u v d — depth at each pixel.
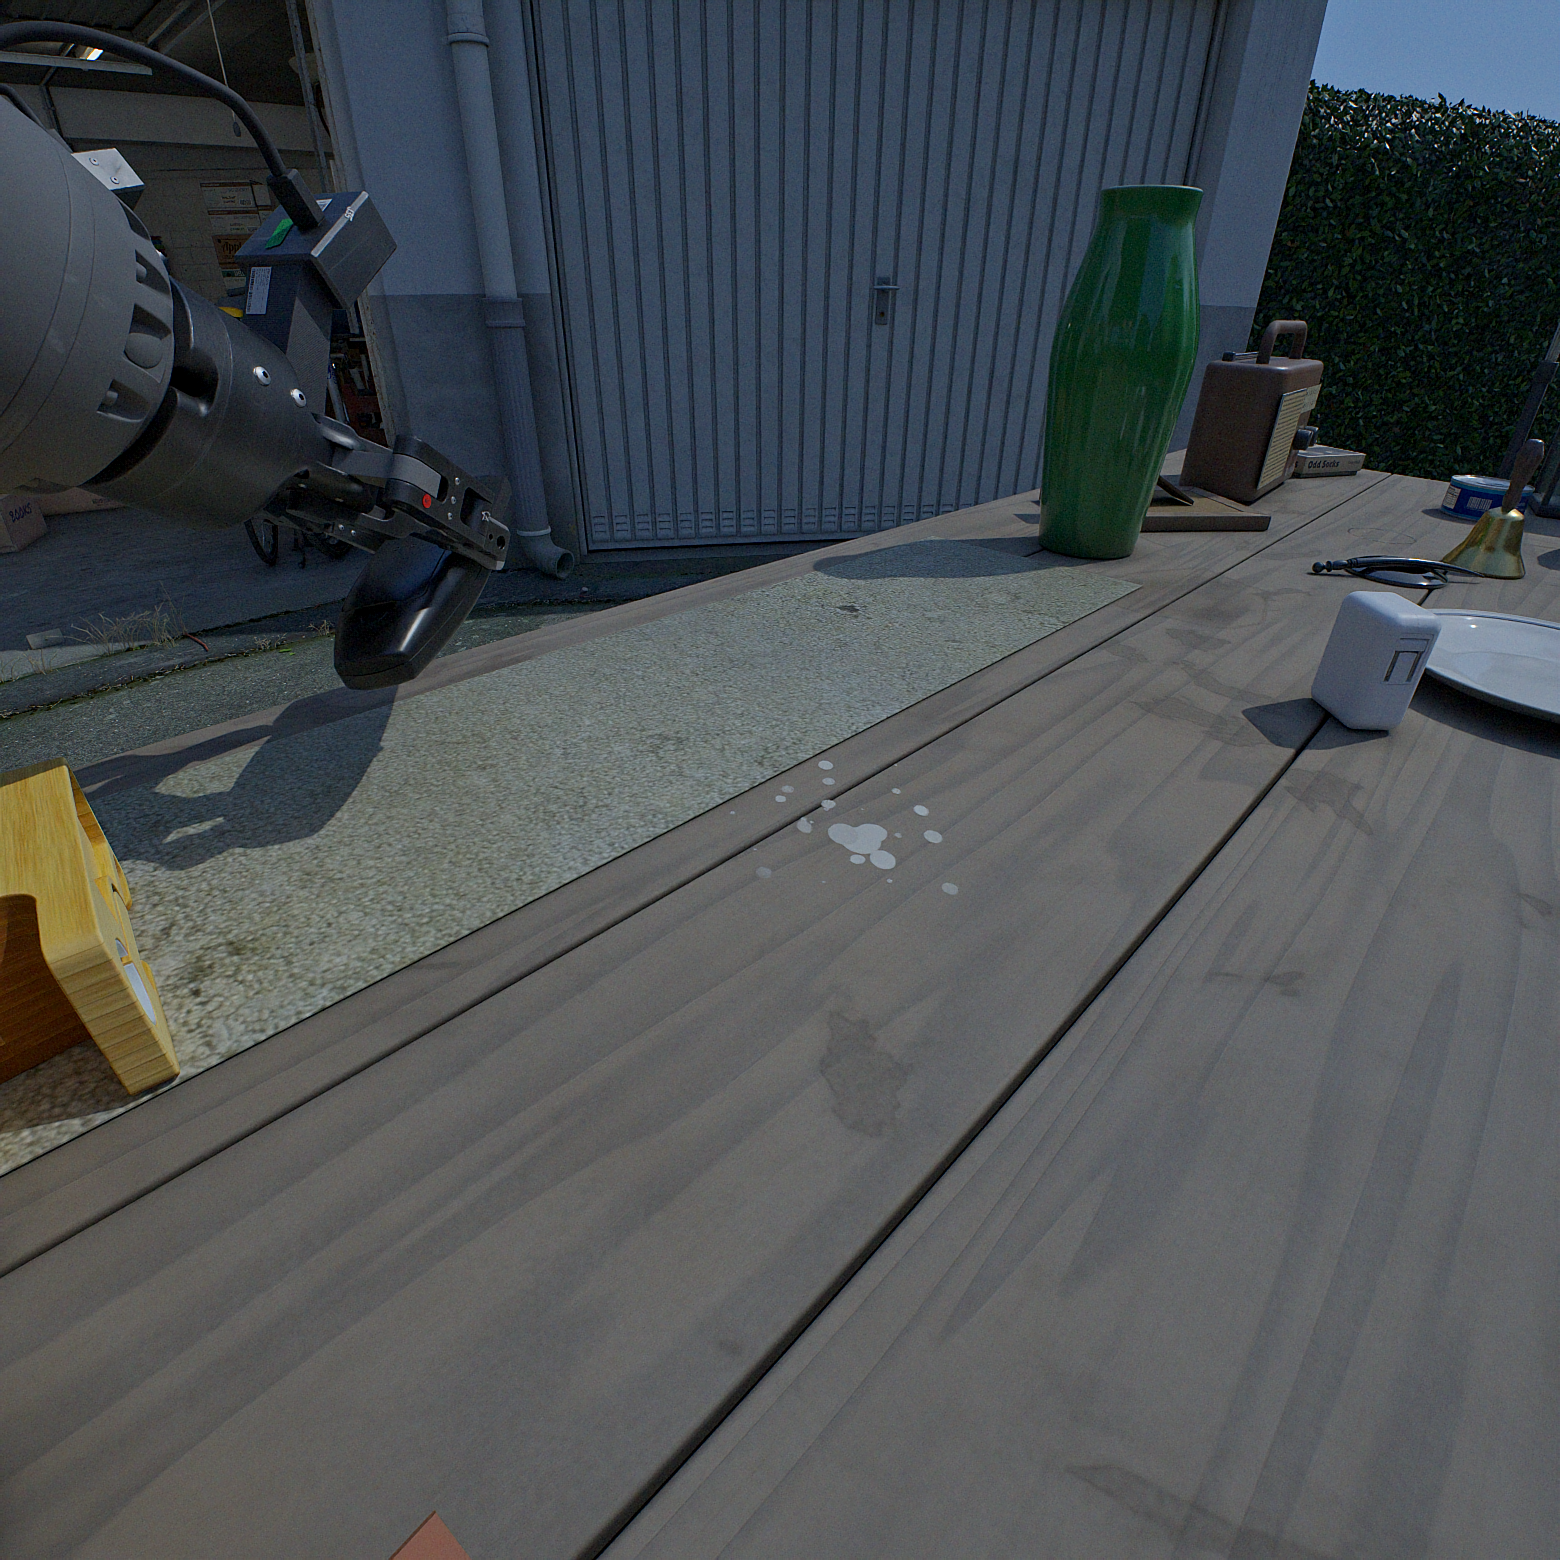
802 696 0.481
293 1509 0.155
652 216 2.808
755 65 2.646
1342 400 3.532
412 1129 0.232
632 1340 0.185
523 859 0.341
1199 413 0.946
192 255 6.568
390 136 2.433
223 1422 0.167
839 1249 0.204
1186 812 0.380
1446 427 3.720
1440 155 3.072
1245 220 3.018
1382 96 3.030
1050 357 0.698
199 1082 0.244
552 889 0.325
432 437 2.898
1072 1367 0.181
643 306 2.949
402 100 2.393
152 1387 0.172
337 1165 0.221
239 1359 0.178
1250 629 0.593
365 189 2.491
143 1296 0.189
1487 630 0.568
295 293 0.291
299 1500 0.156
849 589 0.654
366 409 3.289
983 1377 0.179
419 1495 0.158
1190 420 3.395
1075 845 0.356
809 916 0.314
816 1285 0.196
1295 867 0.344
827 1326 0.188
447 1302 0.191
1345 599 0.454
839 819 0.372
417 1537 0.102
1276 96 2.813
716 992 0.280
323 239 0.289
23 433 0.201
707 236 2.881
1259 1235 0.207
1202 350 3.250
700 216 2.835
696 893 0.326
